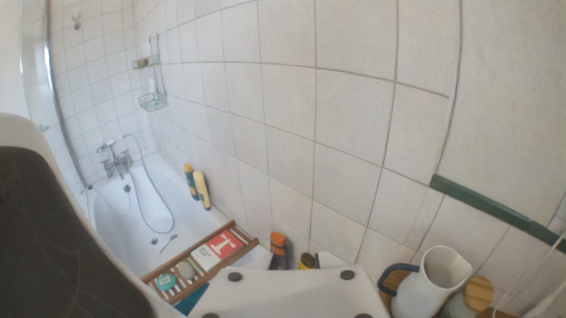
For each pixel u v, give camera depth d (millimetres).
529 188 184
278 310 65
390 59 297
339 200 496
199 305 66
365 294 68
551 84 109
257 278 87
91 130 1176
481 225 266
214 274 741
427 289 251
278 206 681
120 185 1352
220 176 895
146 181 1492
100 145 1261
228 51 556
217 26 545
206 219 1084
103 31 981
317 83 415
